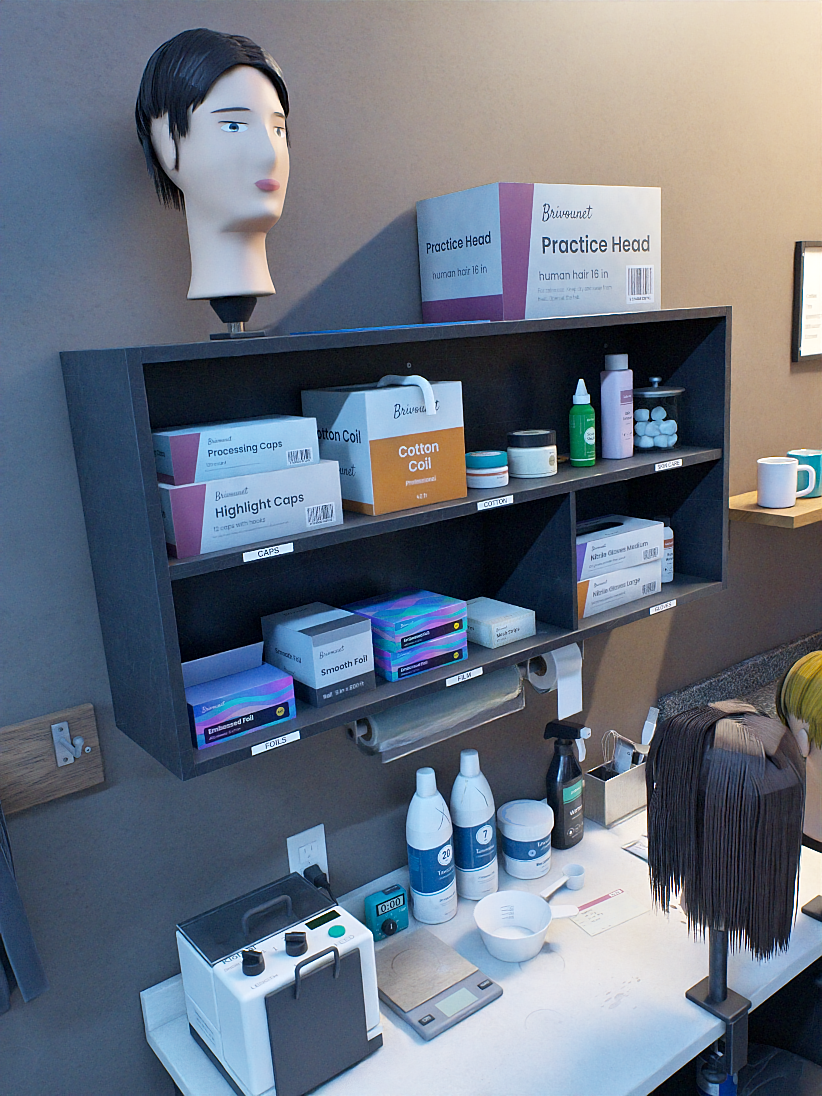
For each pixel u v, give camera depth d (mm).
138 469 1064
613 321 1482
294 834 1548
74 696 1289
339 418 1329
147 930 1413
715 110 1897
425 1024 1375
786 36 1997
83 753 1289
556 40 1621
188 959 1332
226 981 1229
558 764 1799
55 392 1212
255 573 1420
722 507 1735
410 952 1529
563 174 1678
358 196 1435
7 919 1167
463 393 1608
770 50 1972
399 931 1616
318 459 1239
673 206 1866
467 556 1671
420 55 1462
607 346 1803
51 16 1141
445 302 1476
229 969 1248
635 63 1742
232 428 1163
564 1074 1290
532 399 1707
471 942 1575
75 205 1191
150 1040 1421
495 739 1798
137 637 1181
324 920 1337
